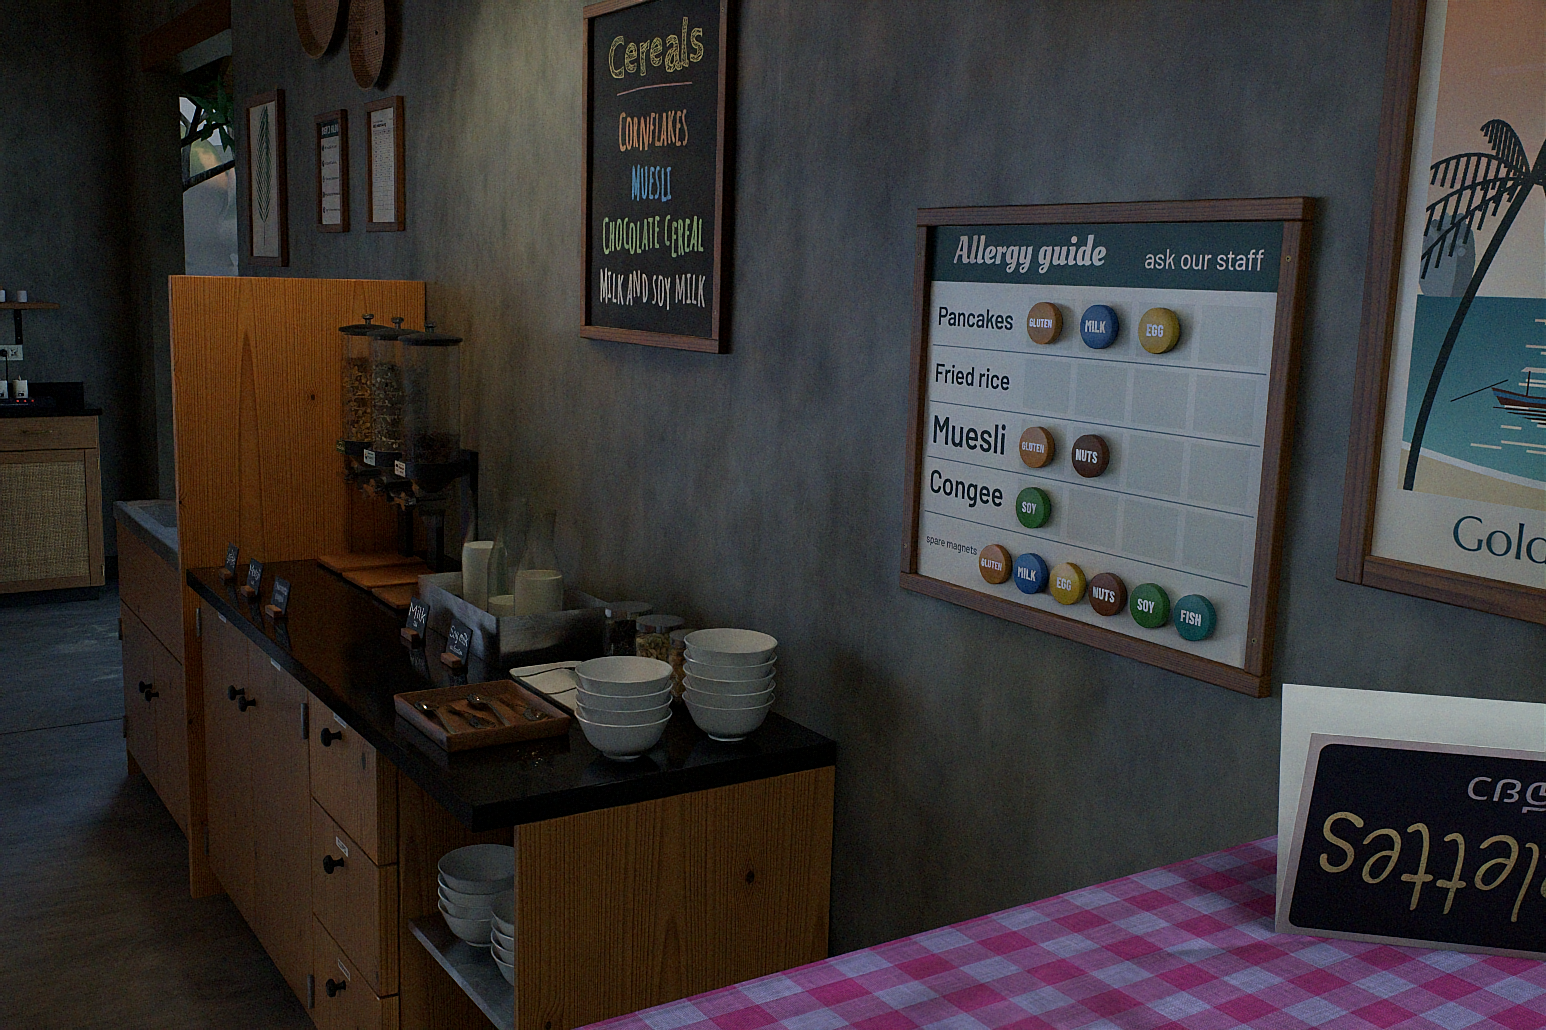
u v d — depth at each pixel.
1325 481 1.577
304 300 3.623
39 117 6.815
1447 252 1.430
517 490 3.386
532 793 2.090
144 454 7.132
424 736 2.326
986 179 1.992
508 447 3.413
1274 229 1.600
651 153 2.741
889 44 2.146
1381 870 0.482
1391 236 1.466
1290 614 1.625
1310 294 1.577
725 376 2.589
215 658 3.446
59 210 6.920
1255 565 1.636
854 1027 0.432
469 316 3.559
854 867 2.357
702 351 2.611
